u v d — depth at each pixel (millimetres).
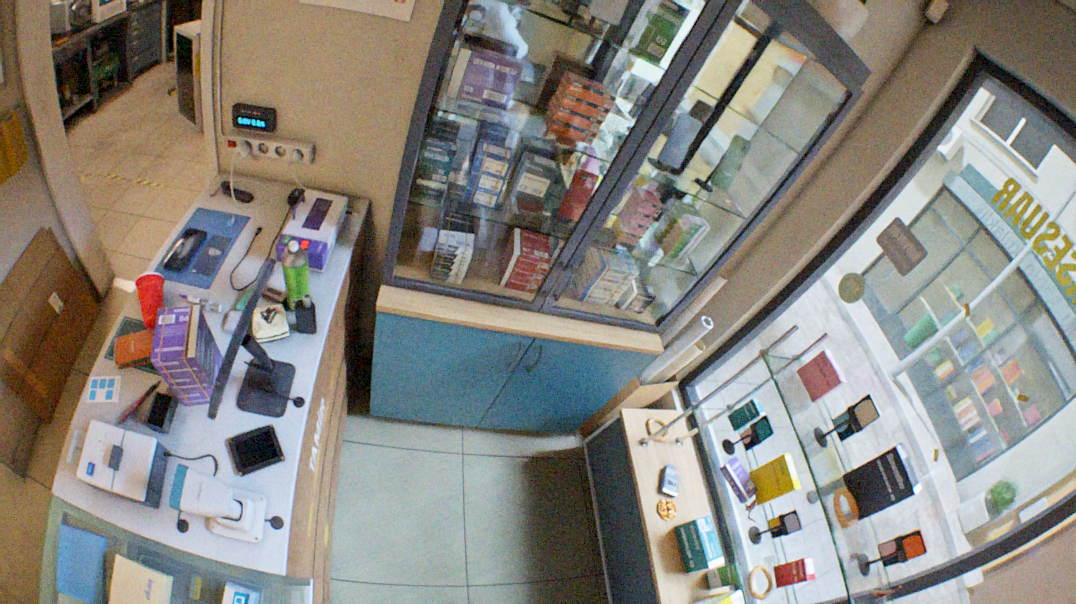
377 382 1334
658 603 1099
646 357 1396
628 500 1453
